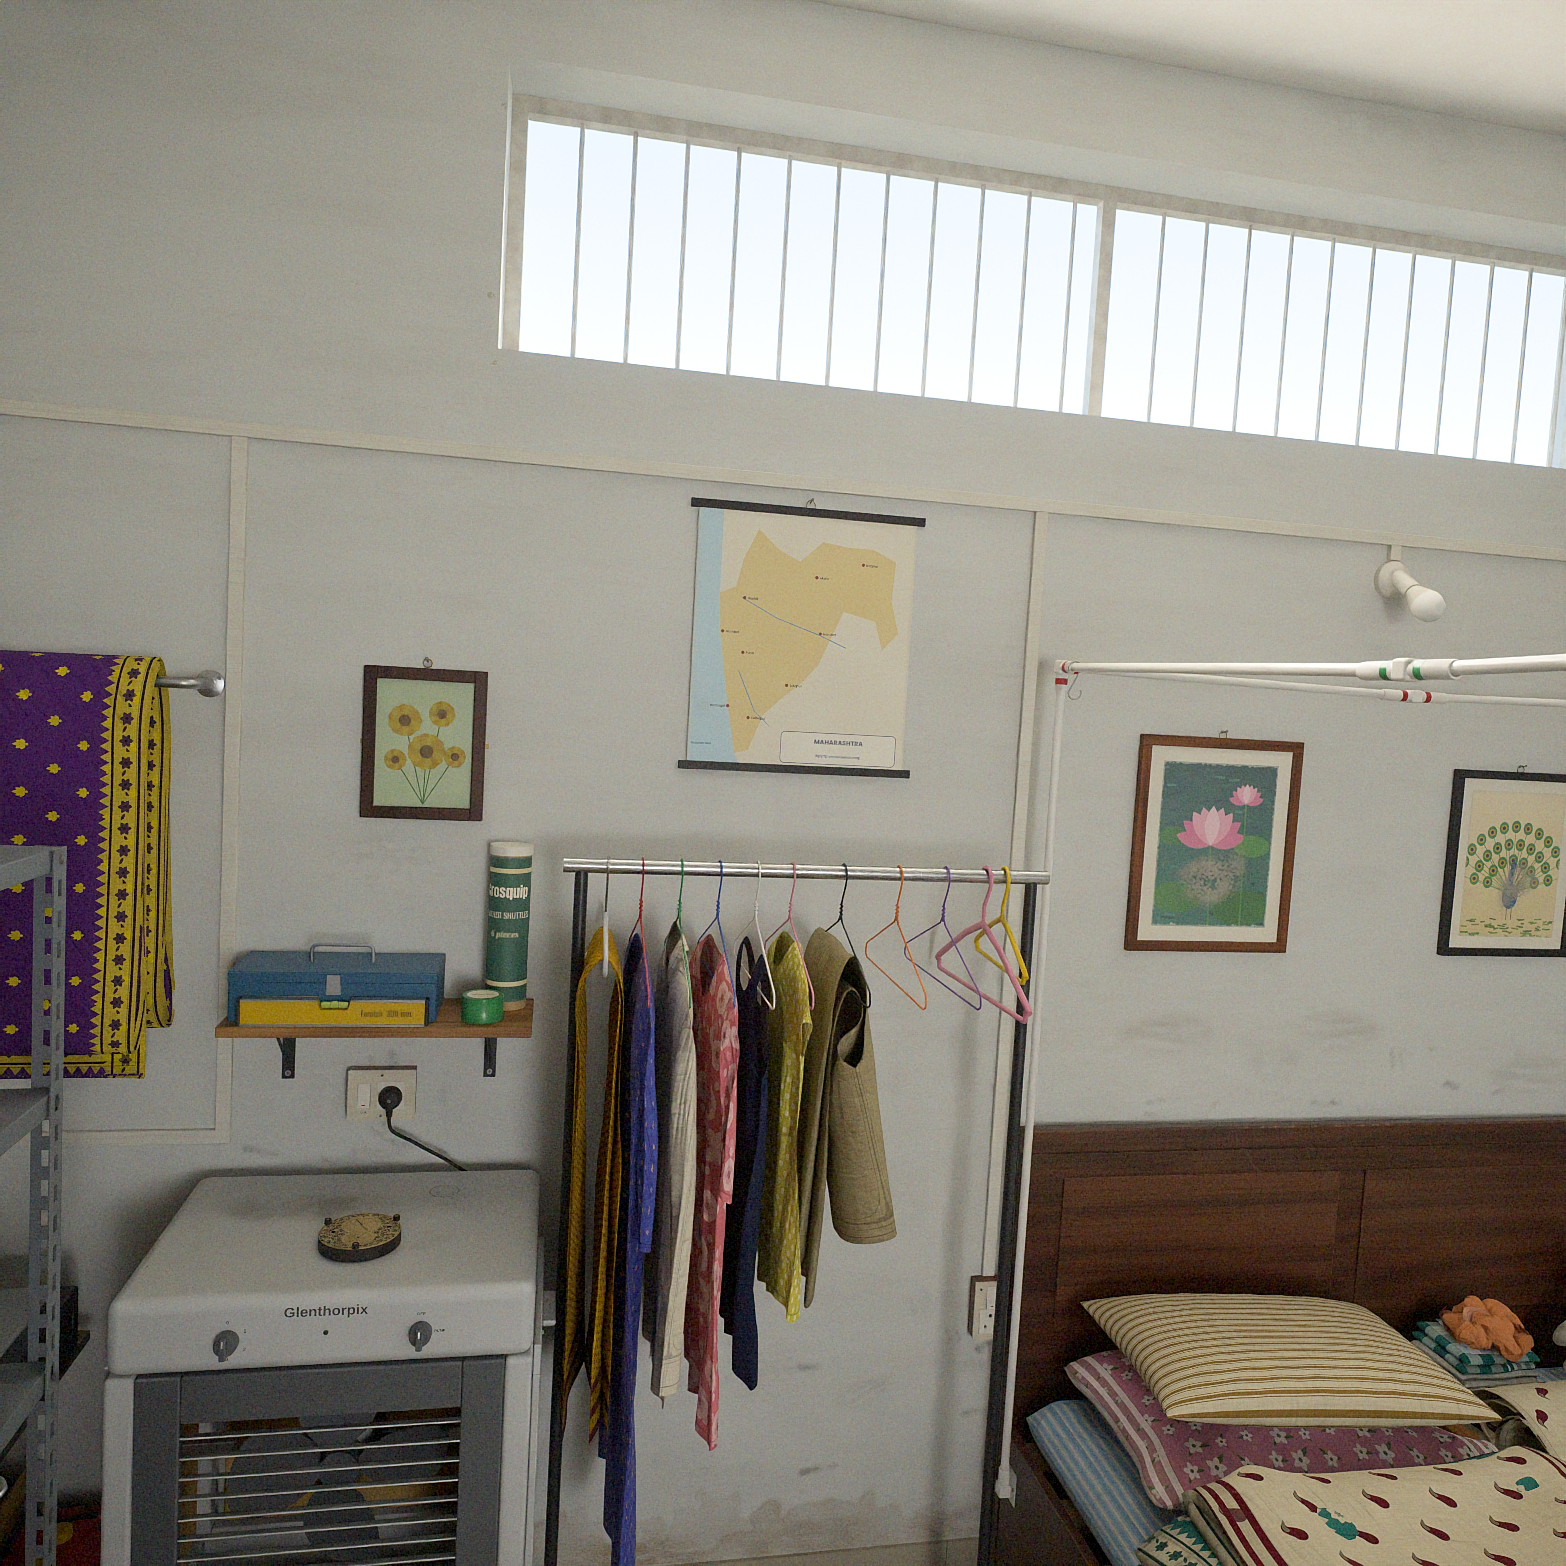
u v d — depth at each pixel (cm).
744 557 216.8
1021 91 221.0
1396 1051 253.6
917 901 229.5
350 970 195.2
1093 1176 236.2
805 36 212.4
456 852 211.5
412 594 206.6
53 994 140.2
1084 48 222.2
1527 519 249.7
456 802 210.0
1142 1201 238.3
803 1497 234.6
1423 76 225.2
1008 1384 230.0
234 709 201.2
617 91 213.0
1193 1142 239.6
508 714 211.4
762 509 216.4
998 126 220.6
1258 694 240.5
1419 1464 202.4
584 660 213.3
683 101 215.2
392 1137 213.2
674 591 215.5
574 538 211.3
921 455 222.7
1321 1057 250.1
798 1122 207.9
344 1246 174.7
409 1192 199.7
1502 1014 258.2
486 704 208.7
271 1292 165.2
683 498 214.5
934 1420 238.9
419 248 202.4
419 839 210.1
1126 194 240.2
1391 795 248.5
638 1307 189.7
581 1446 224.7
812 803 223.8
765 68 211.4
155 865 195.6
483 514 207.9
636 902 218.6
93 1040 182.5
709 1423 184.1
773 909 223.9
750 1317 188.1
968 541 225.8
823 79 213.6
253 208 196.8
